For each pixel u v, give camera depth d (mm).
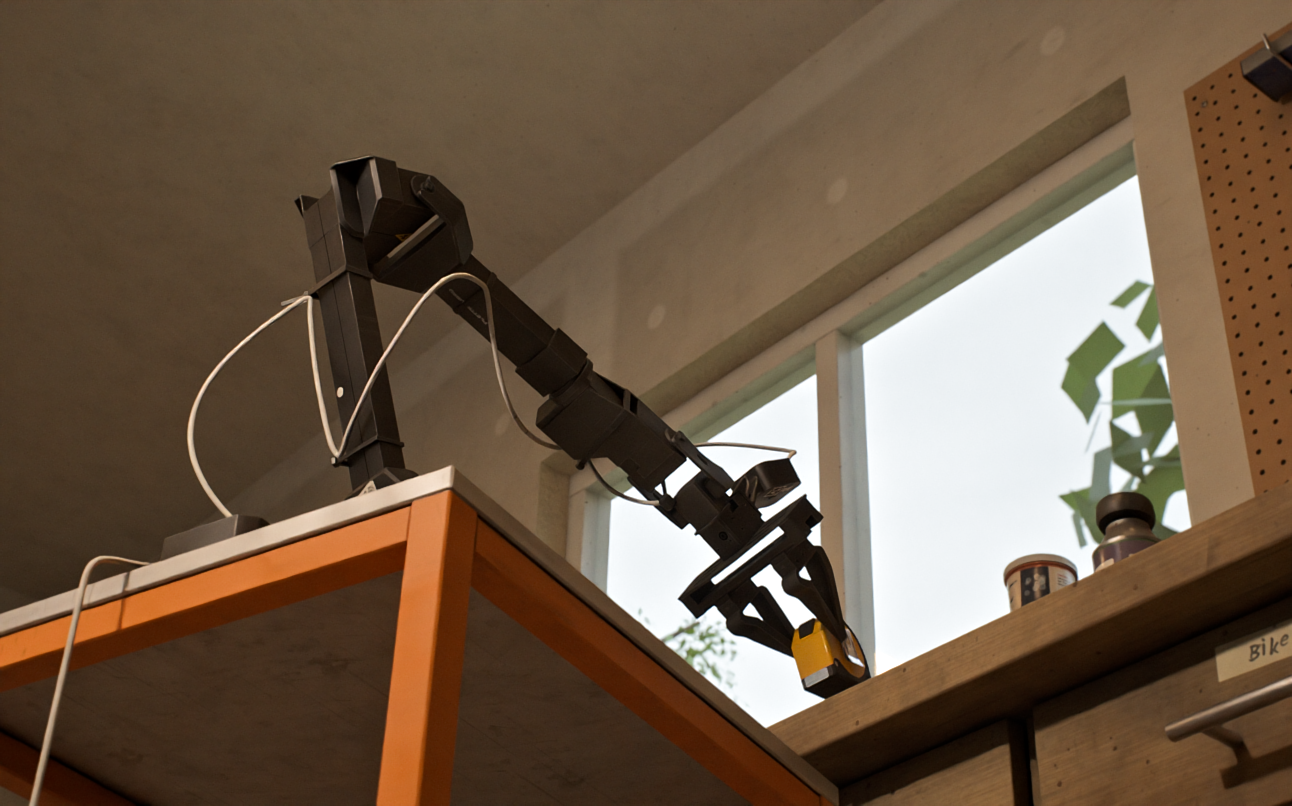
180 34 3150
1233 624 1261
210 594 1151
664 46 3135
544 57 3163
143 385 3925
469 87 3223
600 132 3298
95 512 4314
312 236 1542
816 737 1448
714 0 3053
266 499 4108
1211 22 2439
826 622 1650
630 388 3158
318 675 1269
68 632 1204
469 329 3694
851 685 1657
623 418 1636
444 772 1005
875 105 2942
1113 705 1311
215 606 1149
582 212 3462
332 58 3181
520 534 1136
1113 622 1279
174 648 1246
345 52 3169
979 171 2682
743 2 3054
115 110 3296
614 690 1216
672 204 3293
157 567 1188
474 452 3480
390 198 1526
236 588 1141
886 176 2846
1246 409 2111
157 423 4030
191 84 3240
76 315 3750
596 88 3215
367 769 1379
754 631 1682
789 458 1786
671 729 1256
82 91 3262
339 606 1196
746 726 1314
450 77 3206
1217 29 2426
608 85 3209
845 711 1435
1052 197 2652
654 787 1386
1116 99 2564
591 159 3351
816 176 2988
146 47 3176
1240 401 2122
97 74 3229
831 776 1478
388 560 1101
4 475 4207
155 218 3514
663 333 3148
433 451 3605
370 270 1615
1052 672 1336
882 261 2841
